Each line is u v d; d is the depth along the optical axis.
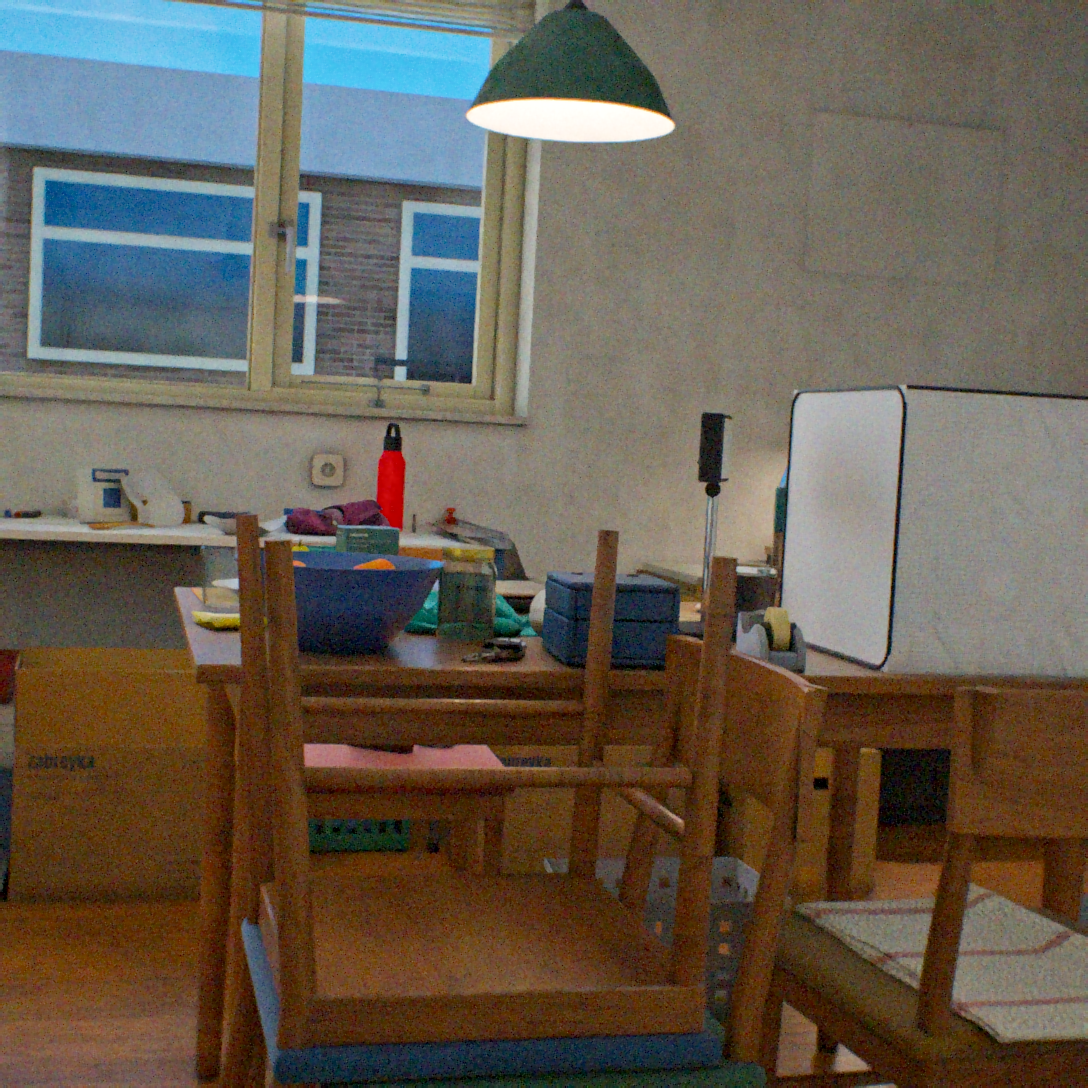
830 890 2.843
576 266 4.681
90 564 4.416
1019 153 4.987
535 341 4.667
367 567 2.039
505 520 4.683
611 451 4.744
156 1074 2.604
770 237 4.815
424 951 1.560
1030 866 4.258
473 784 1.447
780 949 1.899
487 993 1.458
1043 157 5.007
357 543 2.174
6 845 3.824
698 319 4.779
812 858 3.882
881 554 2.069
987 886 4.032
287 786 1.401
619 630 1.949
